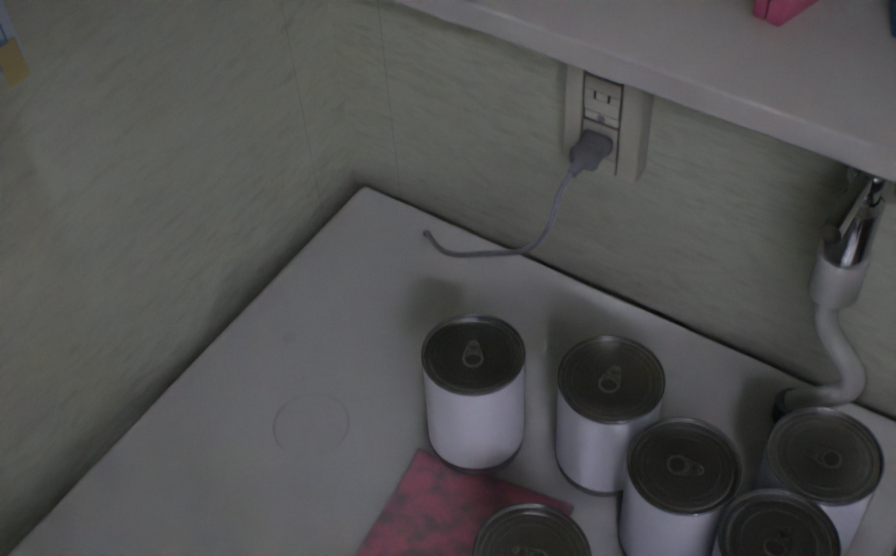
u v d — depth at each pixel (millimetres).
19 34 788
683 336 1031
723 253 1001
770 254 969
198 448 987
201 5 931
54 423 989
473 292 1079
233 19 972
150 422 1007
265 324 1070
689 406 983
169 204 1000
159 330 1062
